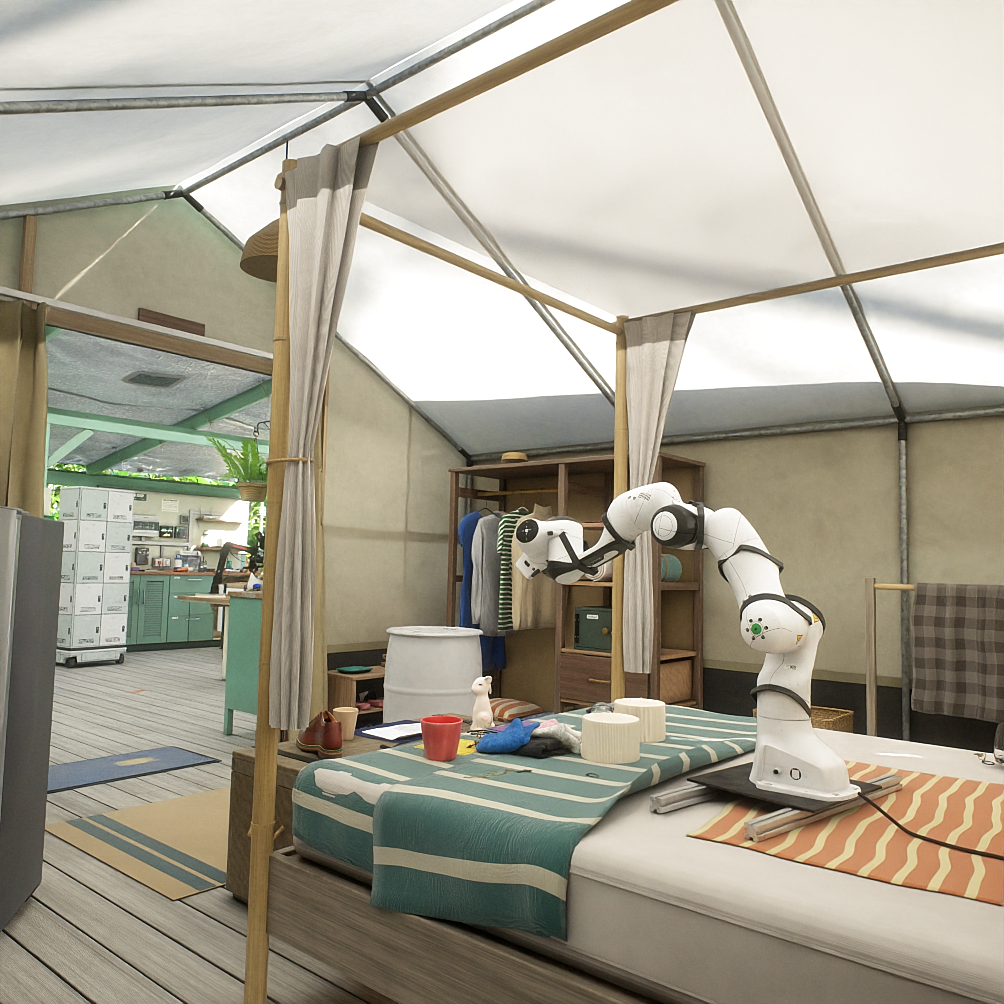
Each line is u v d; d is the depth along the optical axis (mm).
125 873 2723
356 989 2026
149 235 3991
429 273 4090
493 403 4993
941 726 3710
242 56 2488
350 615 4858
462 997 1540
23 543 2235
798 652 1786
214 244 4251
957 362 3515
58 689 6495
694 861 1388
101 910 2445
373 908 1712
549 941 1465
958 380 3613
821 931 1177
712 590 4473
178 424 8135
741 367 3973
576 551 2201
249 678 4818
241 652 4891
